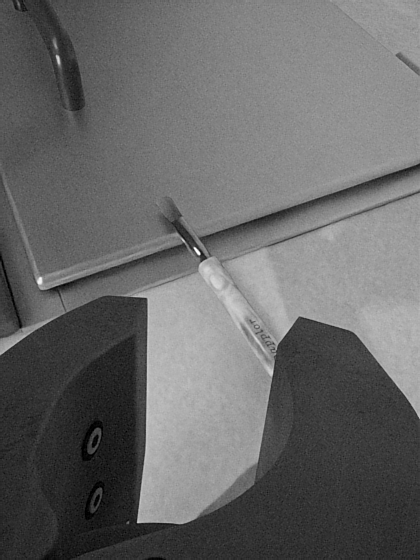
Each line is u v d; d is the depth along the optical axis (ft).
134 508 0.450
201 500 0.603
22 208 0.786
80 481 0.327
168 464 0.625
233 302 0.696
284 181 0.851
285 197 0.832
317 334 0.387
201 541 0.199
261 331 0.676
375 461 0.245
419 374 0.715
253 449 0.641
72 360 0.305
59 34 0.847
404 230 0.874
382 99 1.002
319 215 0.867
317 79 1.031
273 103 0.977
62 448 0.284
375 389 0.311
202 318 0.750
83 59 1.030
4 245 0.794
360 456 0.247
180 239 0.778
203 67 1.035
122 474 0.402
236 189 0.834
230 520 0.208
